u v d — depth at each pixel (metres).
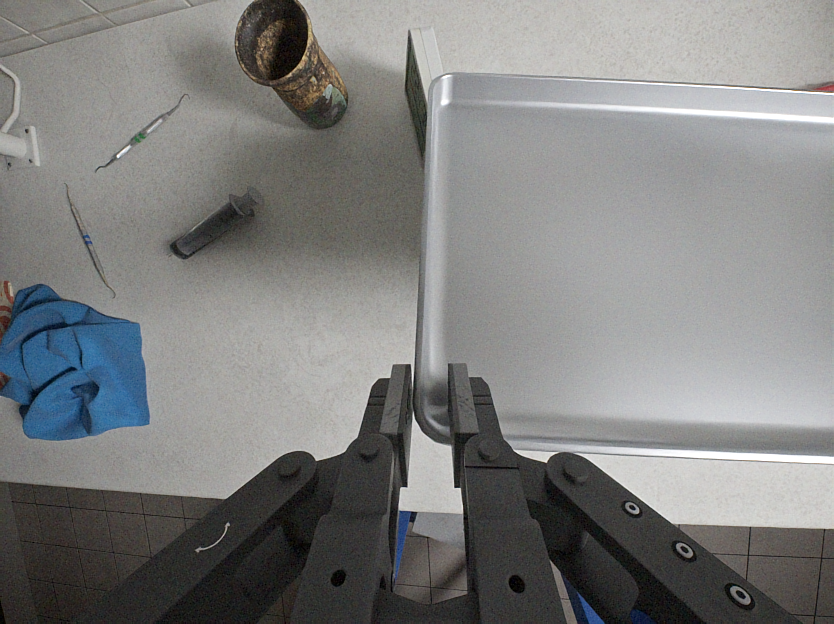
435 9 0.319
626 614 0.061
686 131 0.173
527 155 0.168
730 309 0.140
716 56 0.286
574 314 0.140
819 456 0.107
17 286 0.442
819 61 0.274
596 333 0.137
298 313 0.377
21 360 0.419
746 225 0.154
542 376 0.131
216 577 0.057
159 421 0.426
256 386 0.397
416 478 0.376
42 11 0.350
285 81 0.253
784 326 0.137
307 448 0.394
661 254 0.149
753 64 0.282
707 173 0.164
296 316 0.378
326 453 0.391
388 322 0.361
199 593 0.055
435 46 0.248
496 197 0.160
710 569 0.052
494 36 0.313
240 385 0.400
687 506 0.331
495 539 0.054
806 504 0.312
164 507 1.573
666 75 0.294
